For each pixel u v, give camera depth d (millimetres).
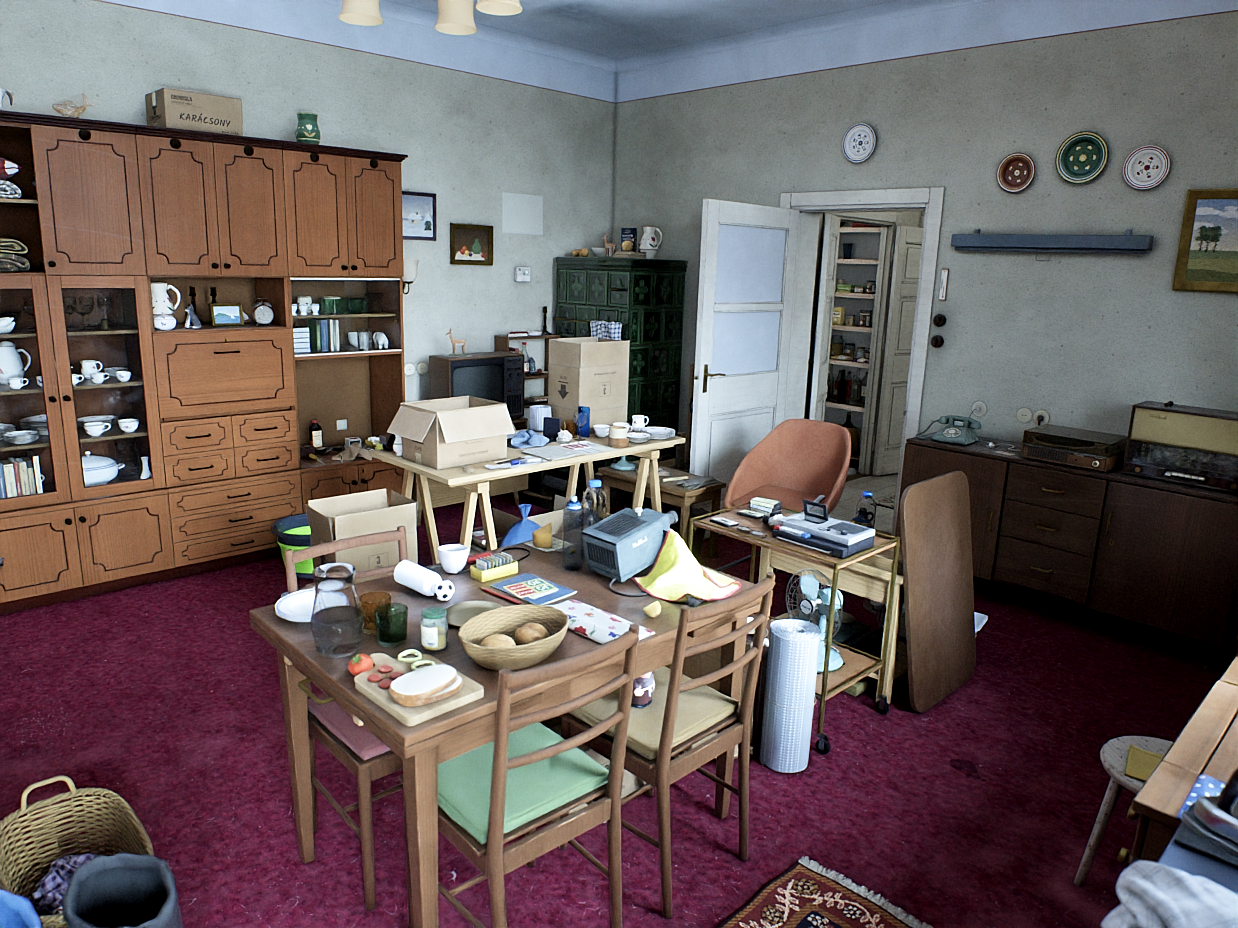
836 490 4085
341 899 2207
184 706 3129
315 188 4462
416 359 5590
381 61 5030
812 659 2757
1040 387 4420
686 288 6106
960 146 4542
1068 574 3995
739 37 5436
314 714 2260
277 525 4490
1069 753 2996
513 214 5906
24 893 2165
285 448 4621
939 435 4459
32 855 2135
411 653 1931
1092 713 3280
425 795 1746
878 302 6796
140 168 3870
